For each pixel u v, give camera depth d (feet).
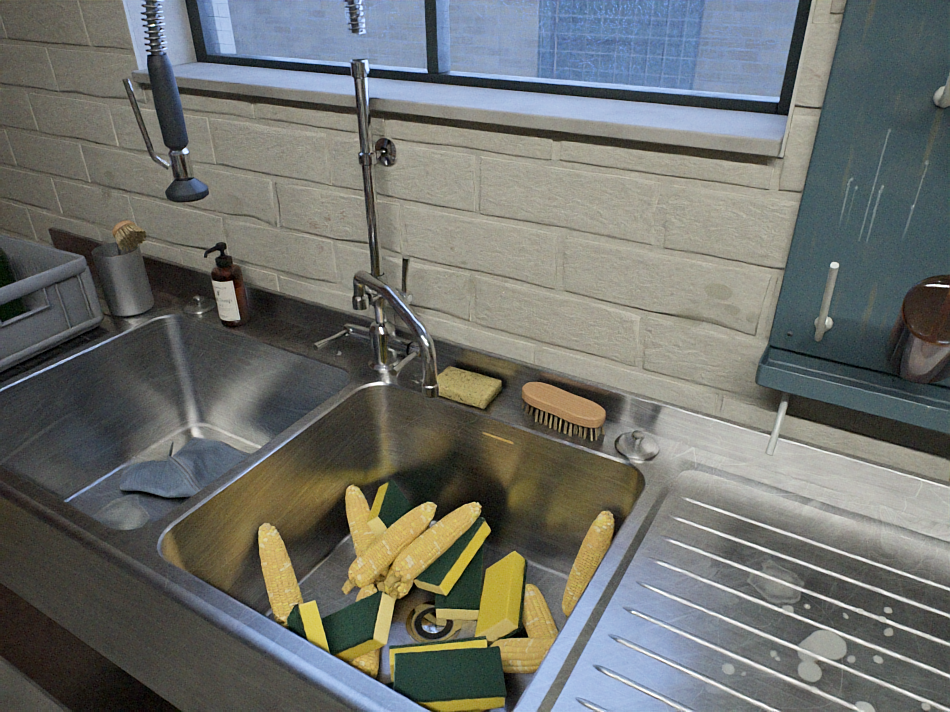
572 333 3.671
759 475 3.340
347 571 4.012
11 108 5.460
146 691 4.919
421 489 4.309
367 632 3.210
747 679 2.430
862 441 3.124
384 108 3.577
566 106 3.321
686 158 2.979
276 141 4.158
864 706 2.329
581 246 3.418
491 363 3.979
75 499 4.562
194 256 5.074
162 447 5.036
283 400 4.673
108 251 4.911
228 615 2.657
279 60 4.469
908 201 2.586
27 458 4.278
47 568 3.453
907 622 2.630
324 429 3.854
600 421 3.528
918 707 2.335
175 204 4.943
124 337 4.666
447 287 3.974
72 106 5.041
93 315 4.697
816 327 2.944
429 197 3.762
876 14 2.393
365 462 4.257
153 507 4.490
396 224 3.961
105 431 4.693
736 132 2.819
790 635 2.584
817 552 2.939
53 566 3.388
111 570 2.934
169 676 3.214
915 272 2.676
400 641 3.601
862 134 2.568
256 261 4.739
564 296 3.612
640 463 3.425
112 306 4.865
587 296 3.541
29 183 5.802
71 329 4.566
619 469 3.471
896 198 2.601
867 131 2.555
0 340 4.200
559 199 3.371
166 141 3.232
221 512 3.324
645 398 3.563
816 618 2.649
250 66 4.610
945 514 3.019
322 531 4.036
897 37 2.391
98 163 5.180
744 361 3.246
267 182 4.353
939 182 2.510
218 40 4.818
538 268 3.602
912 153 2.514
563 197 3.356
